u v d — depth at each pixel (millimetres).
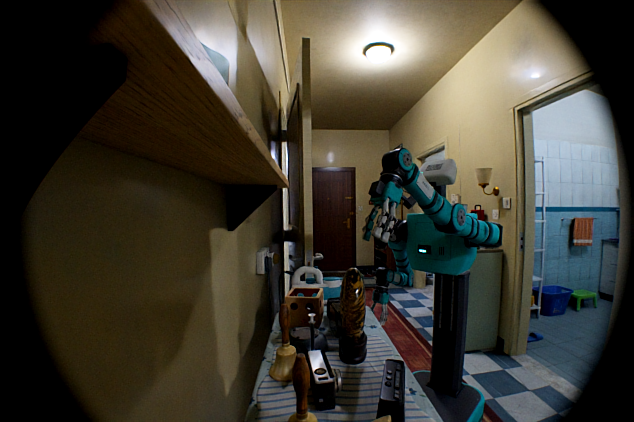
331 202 5514
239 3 743
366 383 547
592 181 3090
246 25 851
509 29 1965
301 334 688
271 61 1521
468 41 2418
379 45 2541
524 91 1911
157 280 344
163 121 185
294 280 1078
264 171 441
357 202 5544
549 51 1596
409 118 4381
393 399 410
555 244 3088
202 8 471
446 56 2722
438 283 1387
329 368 494
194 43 115
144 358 300
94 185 232
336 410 467
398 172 703
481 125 2509
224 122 196
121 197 273
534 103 1849
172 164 355
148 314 317
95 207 233
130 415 257
